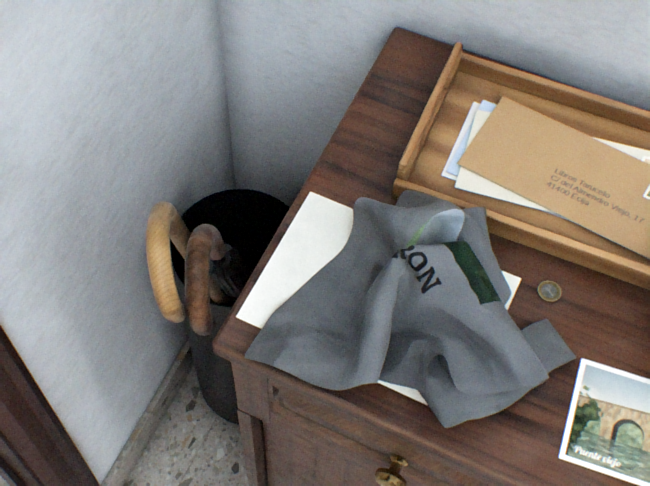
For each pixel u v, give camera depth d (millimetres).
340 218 995
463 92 1067
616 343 911
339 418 977
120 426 1568
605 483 843
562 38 1032
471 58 1062
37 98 943
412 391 894
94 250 1206
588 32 1008
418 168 1016
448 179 1008
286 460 1244
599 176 995
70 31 951
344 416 949
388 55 1107
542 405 882
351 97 1289
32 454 1243
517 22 1044
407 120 1057
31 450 1232
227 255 1107
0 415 1114
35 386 1163
